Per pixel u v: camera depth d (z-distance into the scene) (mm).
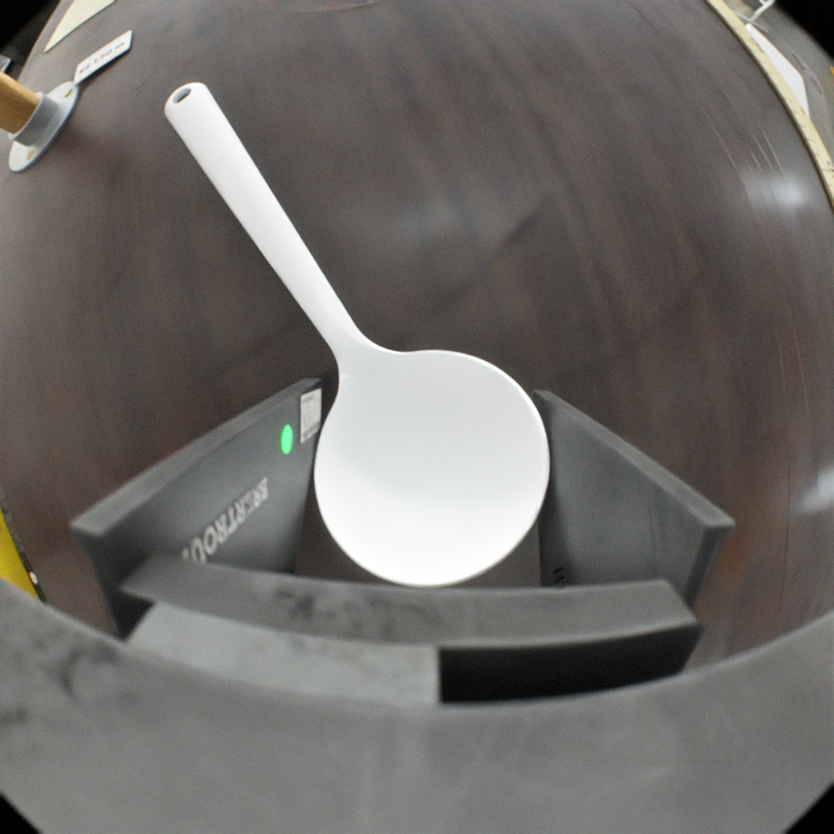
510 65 97
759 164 102
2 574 115
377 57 96
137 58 88
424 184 104
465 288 108
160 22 85
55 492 112
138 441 111
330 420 101
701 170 103
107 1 72
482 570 80
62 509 113
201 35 90
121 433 110
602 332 110
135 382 108
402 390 107
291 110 98
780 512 122
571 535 68
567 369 111
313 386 94
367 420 107
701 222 106
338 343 99
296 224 104
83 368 107
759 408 115
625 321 110
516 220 106
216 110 93
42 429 109
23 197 94
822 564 129
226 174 94
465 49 96
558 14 93
